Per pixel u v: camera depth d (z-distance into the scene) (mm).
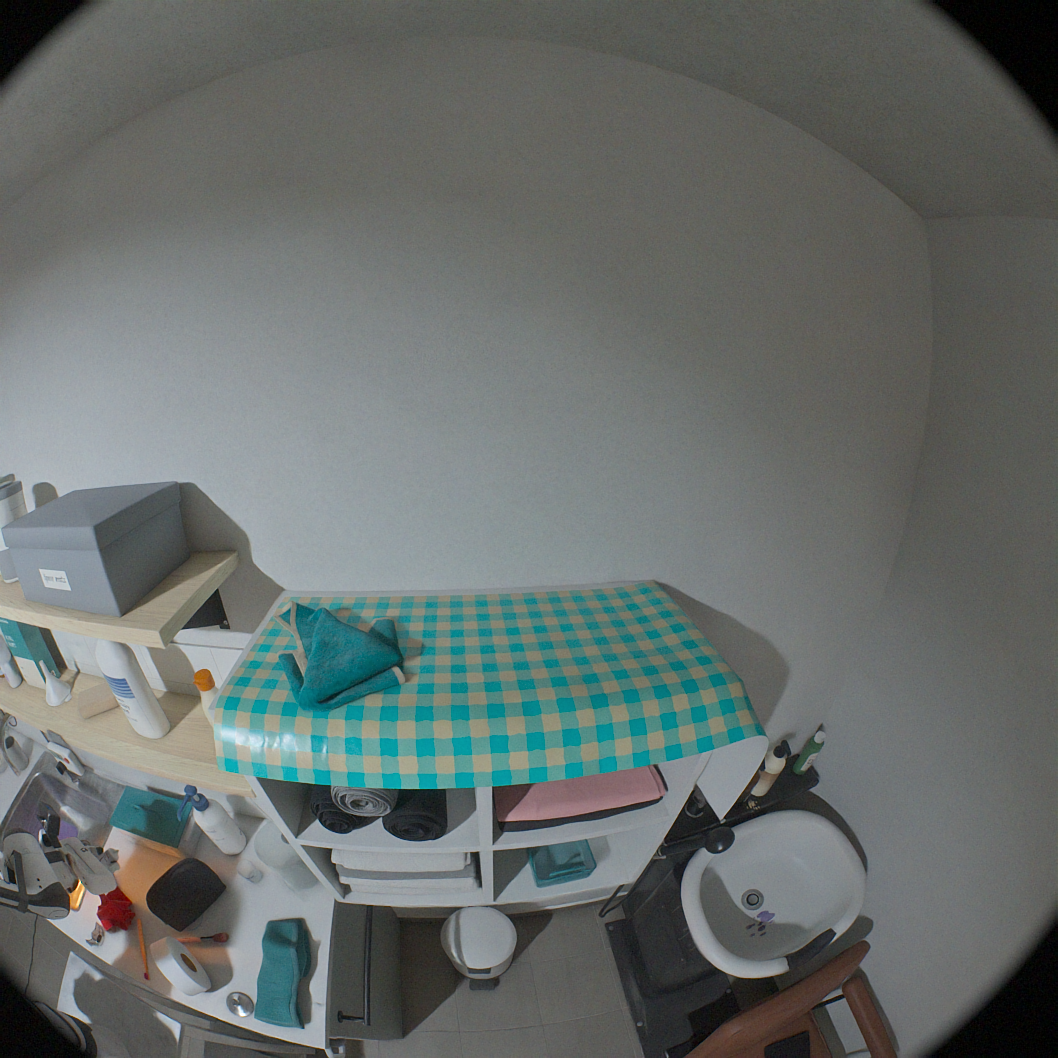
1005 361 361
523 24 281
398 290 465
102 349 403
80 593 334
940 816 432
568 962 996
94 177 266
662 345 529
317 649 426
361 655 418
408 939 1072
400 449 540
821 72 209
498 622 540
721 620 721
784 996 333
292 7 165
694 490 615
